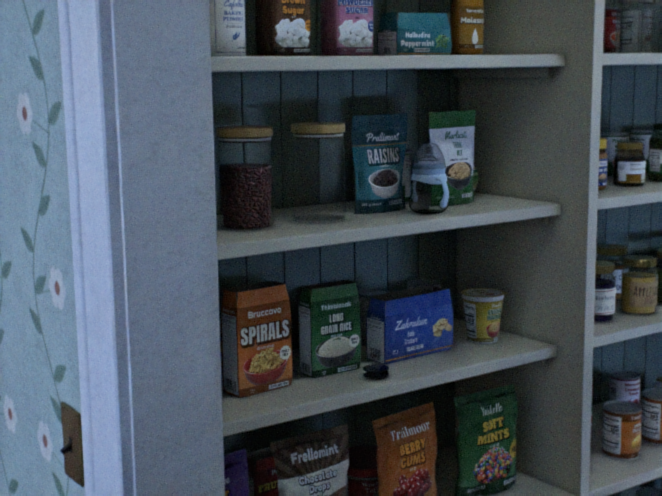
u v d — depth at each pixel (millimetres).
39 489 1728
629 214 2765
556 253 2171
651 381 2915
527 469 2313
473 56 1952
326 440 1967
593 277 2126
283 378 1927
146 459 1402
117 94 1309
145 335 1376
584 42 2051
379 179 2025
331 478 1959
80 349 1443
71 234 1488
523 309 2267
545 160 2168
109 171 1323
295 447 1922
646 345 2881
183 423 1428
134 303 1361
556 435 2229
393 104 2261
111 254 1340
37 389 1682
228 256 1704
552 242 2177
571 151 2108
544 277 2206
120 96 1312
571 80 2088
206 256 1413
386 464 2021
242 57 1670
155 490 1417
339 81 2171
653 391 2527
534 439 2285
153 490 1415
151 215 1358
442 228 1965
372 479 2172
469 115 2158
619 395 2654
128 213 1339
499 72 2225
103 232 1345
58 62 1455
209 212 1414
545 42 2133
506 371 2332
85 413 1454
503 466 2211
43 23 1484
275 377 1915
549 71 2115
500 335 2283
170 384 1408
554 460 2243
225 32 1754
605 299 2367
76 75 1360
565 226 2143
